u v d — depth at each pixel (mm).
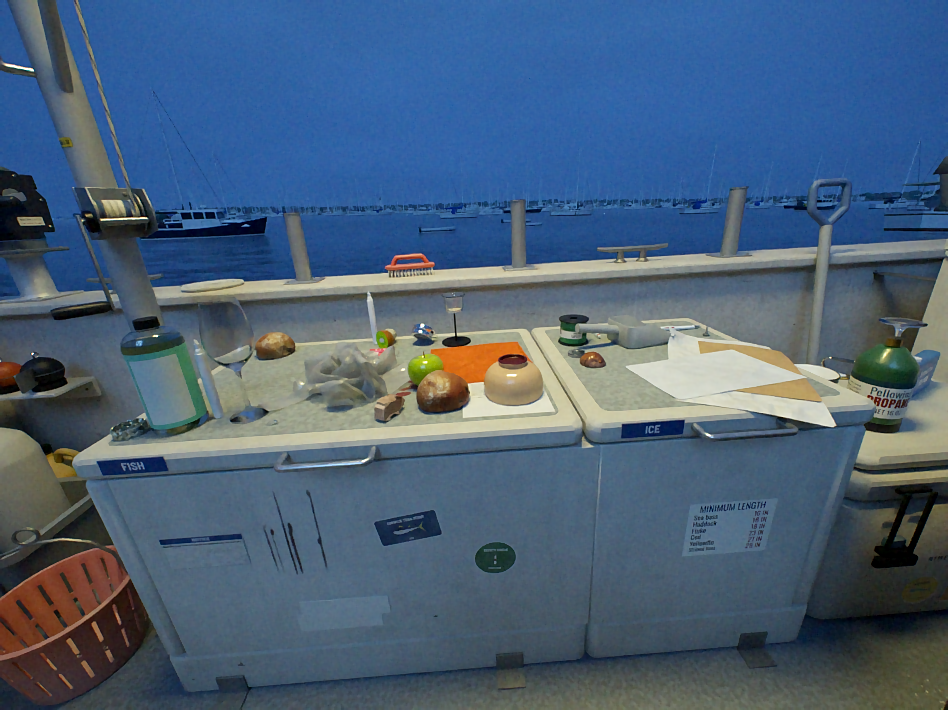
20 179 1199
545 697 782
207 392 699
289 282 1260
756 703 753
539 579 752
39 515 1015
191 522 671
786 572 775
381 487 664
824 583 843
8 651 830
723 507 710
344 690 813
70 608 949
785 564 767
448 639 799
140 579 710
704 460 674
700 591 783
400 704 784
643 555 743
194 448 629
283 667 806
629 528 719
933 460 758
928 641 840
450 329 1292
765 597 797
